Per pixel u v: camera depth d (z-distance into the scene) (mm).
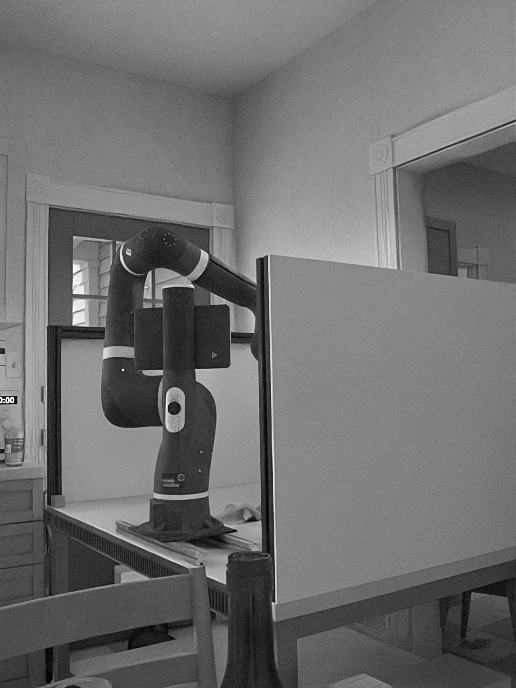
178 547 1499
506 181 5073
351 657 2294
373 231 2765
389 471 1331
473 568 1460
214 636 2530
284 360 1208
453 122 2405
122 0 2730
